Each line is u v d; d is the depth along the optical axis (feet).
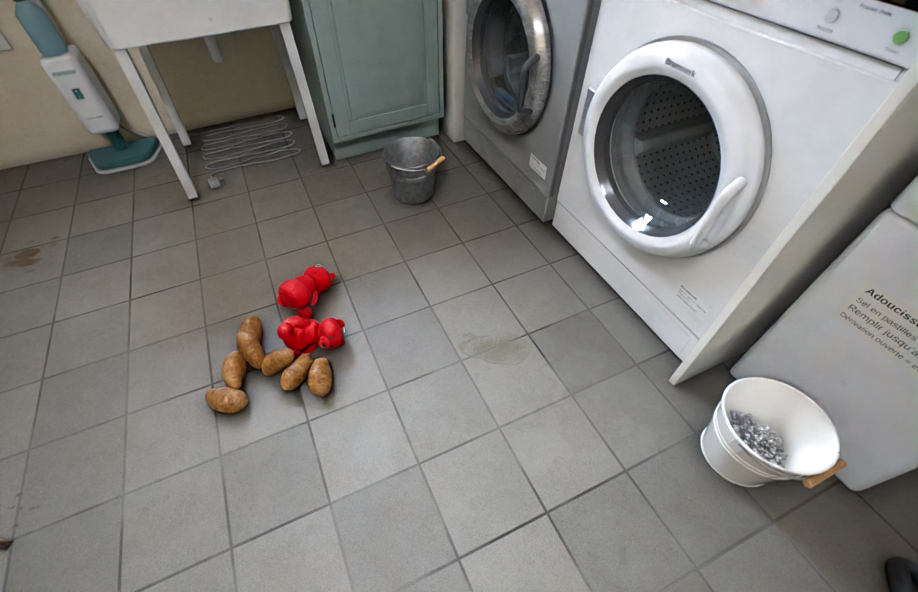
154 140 5.950
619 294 4.049
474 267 4.404
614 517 2.868
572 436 3.236
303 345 3.647
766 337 3.124
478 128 5.423
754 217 2.608
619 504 2.920
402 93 5.332
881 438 2.645
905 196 2.180
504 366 3.643
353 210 5.044
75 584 2.681
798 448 2.869
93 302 4.195
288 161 5.756
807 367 2.917
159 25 3.921
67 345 3.866
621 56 3.120
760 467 2.637
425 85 5.394
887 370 2.496
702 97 2.512
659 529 2.816
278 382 3.582
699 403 3.387
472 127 5.583
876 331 2.480
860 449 2.780
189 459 3.174
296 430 3.307
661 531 2.809
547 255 4.497
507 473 3.069
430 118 5.728
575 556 2.726
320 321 3.990
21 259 4.614
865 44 1.895
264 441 3.254
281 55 5.732
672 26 2.690
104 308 4.142
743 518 2.850
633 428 3.266
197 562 2.743
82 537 2.851
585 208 4.086
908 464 2.562
